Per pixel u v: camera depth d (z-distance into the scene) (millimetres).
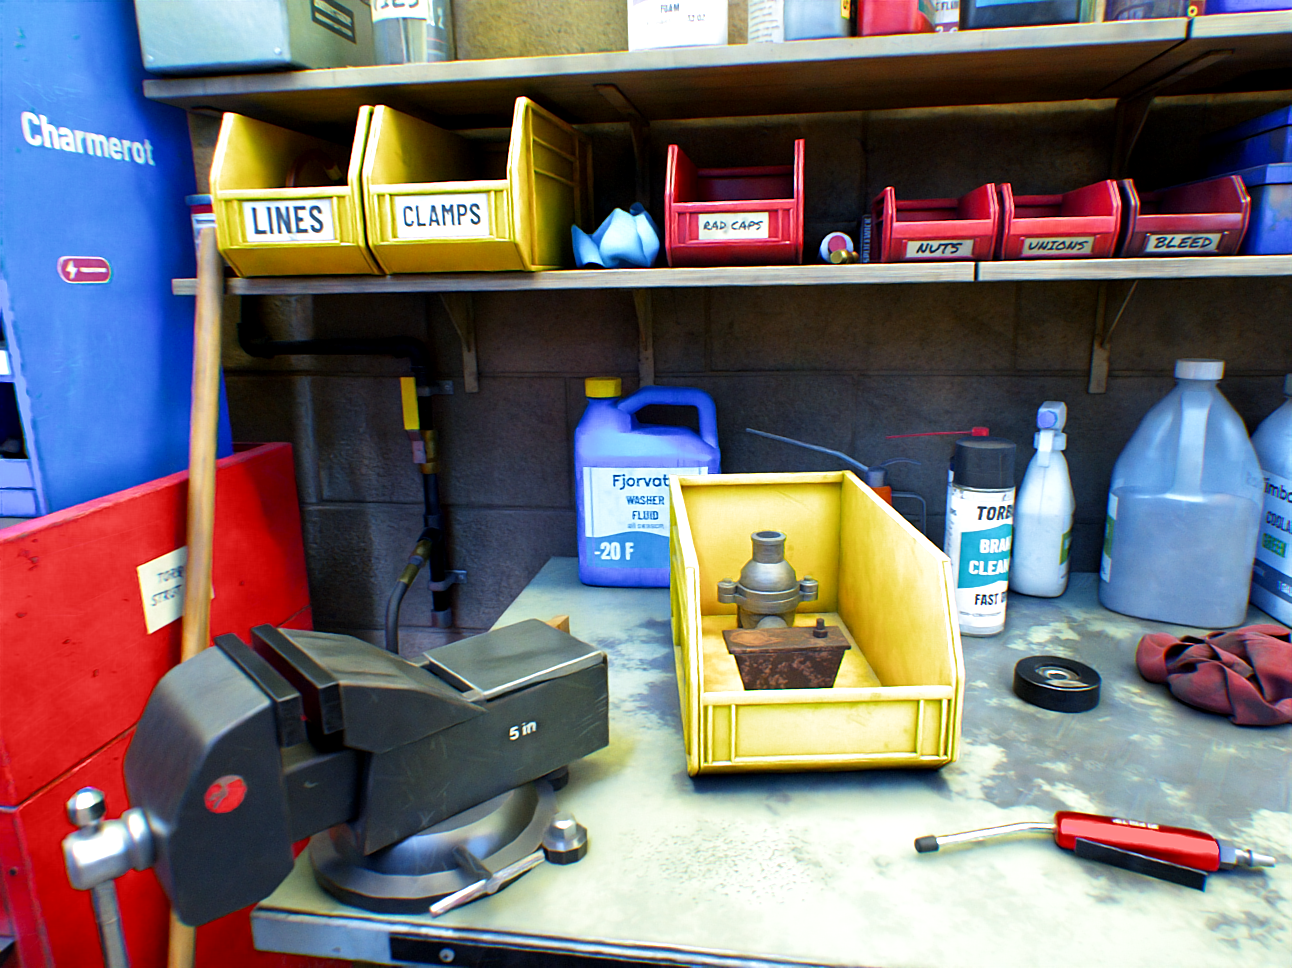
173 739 510
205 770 480
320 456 1351
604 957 540
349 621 1412
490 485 1319
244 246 926
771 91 978
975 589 971
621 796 696
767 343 1206
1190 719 797
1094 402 1158
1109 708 820
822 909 568
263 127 994
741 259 914
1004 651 947
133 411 972
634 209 975
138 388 978
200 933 1024
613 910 571
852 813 668
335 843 608
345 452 1343
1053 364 1155
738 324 1206
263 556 1134
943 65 871
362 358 1302
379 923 569
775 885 591
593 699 674
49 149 856
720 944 540
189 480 958
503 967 553
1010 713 815
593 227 1183
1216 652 803
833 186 1145
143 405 987
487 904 579
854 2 866
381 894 568
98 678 864
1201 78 955
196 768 478
